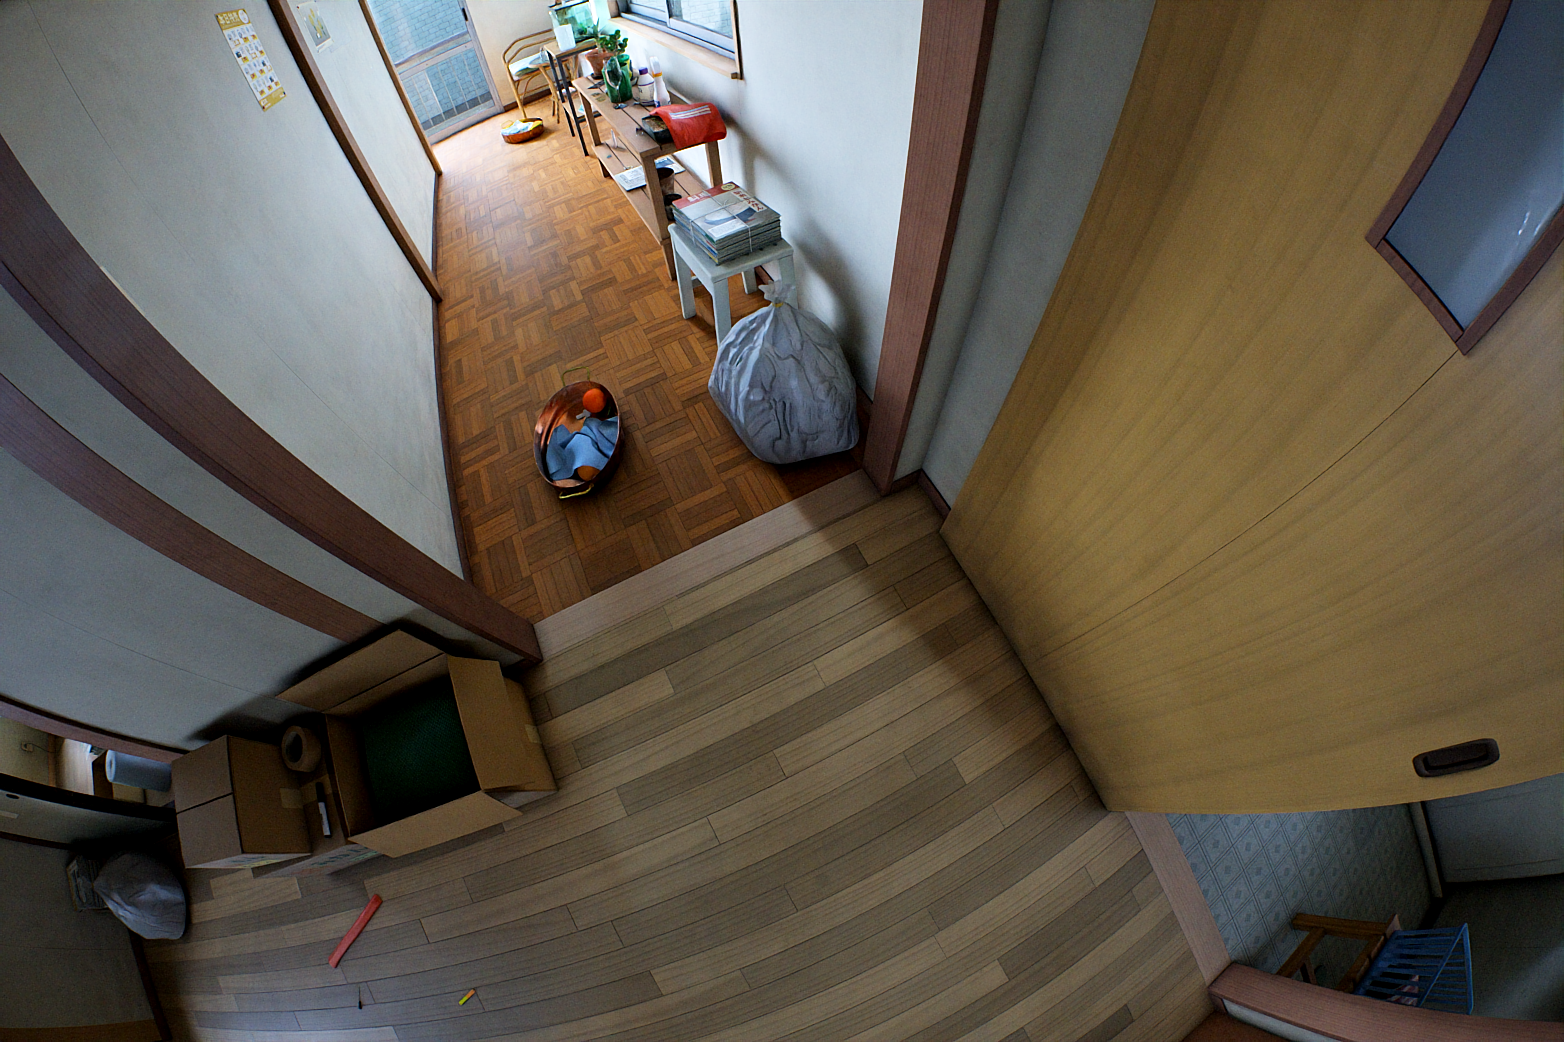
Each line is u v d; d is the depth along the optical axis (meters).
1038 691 1.209
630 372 1.696
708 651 1.298
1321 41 0.145
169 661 0.544
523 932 1.000
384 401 1.222
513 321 1.868
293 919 0.938
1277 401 0.395
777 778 1.163
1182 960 0.850
